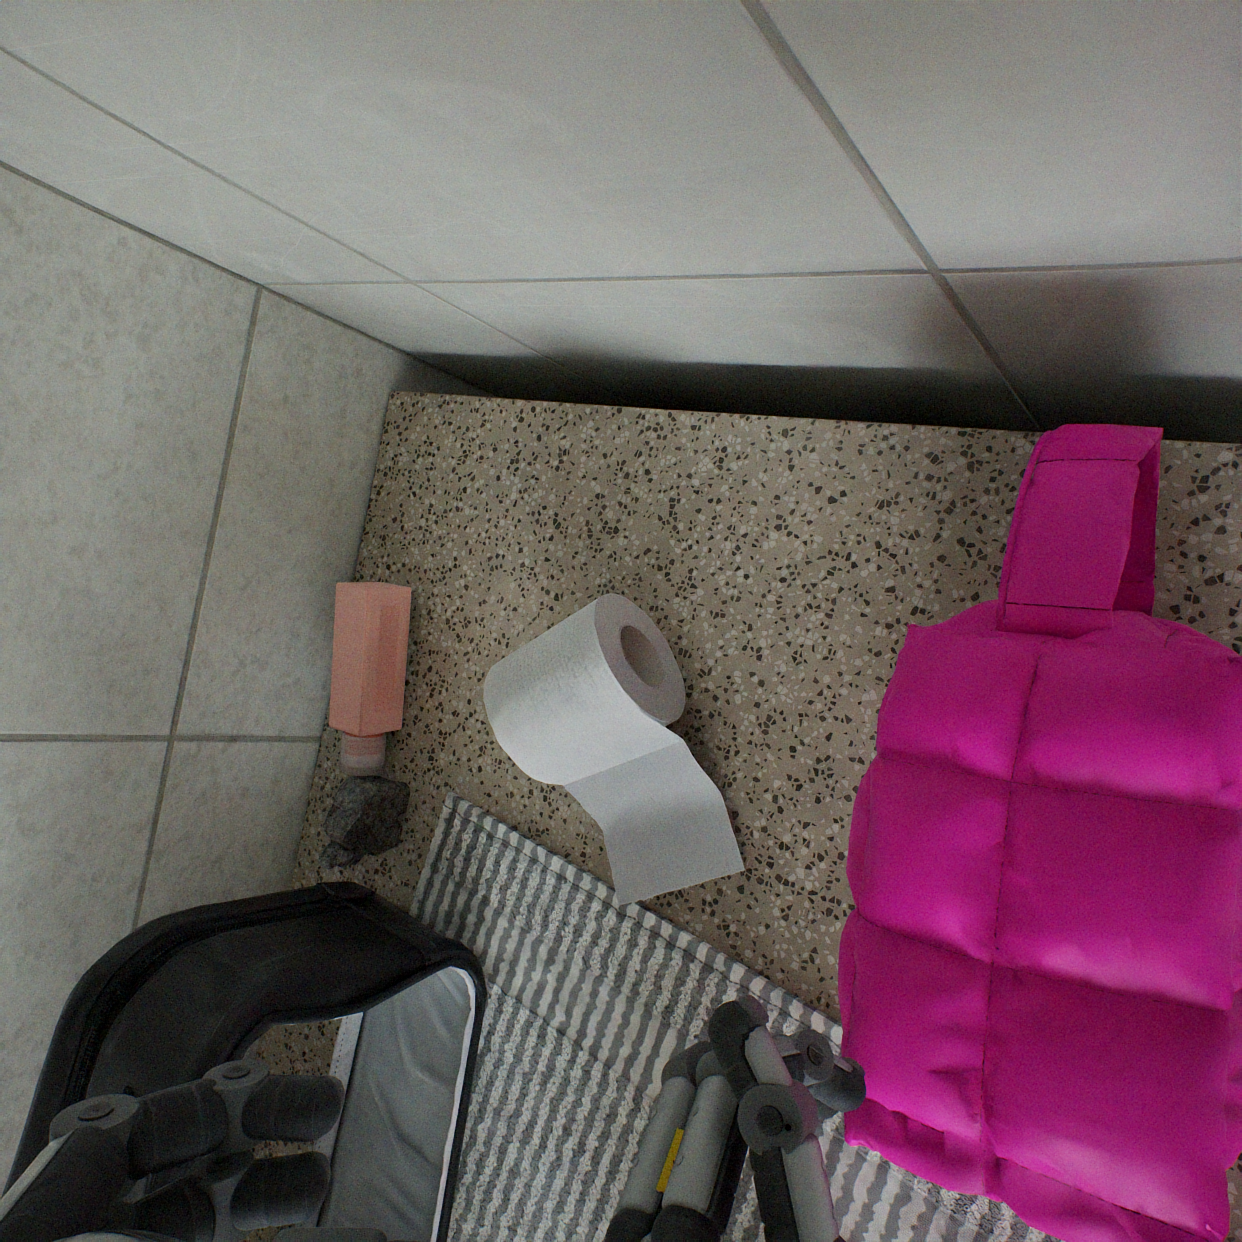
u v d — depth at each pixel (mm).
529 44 251
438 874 560
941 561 427
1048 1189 274
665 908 484
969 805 284
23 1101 520
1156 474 342
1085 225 285
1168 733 262
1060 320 359
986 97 234
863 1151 418
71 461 478
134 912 549
